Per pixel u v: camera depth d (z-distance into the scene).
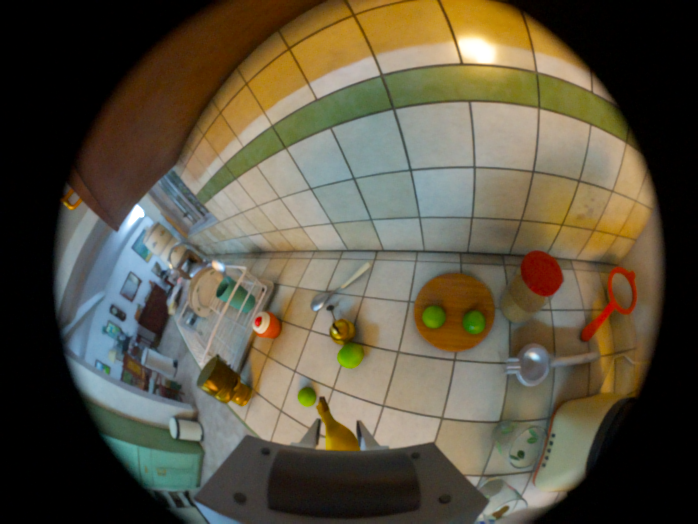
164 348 2.445
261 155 0.312
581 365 0.136
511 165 0.190
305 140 0.270
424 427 0.224
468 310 0.308
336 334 0.348
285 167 0.333
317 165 0.315
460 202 0.291
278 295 0.538
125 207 0.188
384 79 0.157
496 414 0.186
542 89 0.067
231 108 0.209
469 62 0.094
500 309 0.290
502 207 0.259
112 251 1.283
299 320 0.453
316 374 0.352
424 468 0.059
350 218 0.421
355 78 0.161
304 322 0.444
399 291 0.403
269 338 0.452
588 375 0.113
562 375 0.155
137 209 1.629
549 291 0.161
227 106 0.204
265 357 0.419
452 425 0.209
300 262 0.590
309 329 0.429
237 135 0.269
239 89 0.174
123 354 1.337
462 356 0.275
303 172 0.337
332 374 0.341
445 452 0.181
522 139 0.147
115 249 1.412
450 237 0.372
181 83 0.069
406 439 0.220
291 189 0.387
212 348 0.476
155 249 0.747
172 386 1.433
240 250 0.806
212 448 0.920
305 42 0.109
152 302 2.676
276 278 0.590
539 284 0.174
